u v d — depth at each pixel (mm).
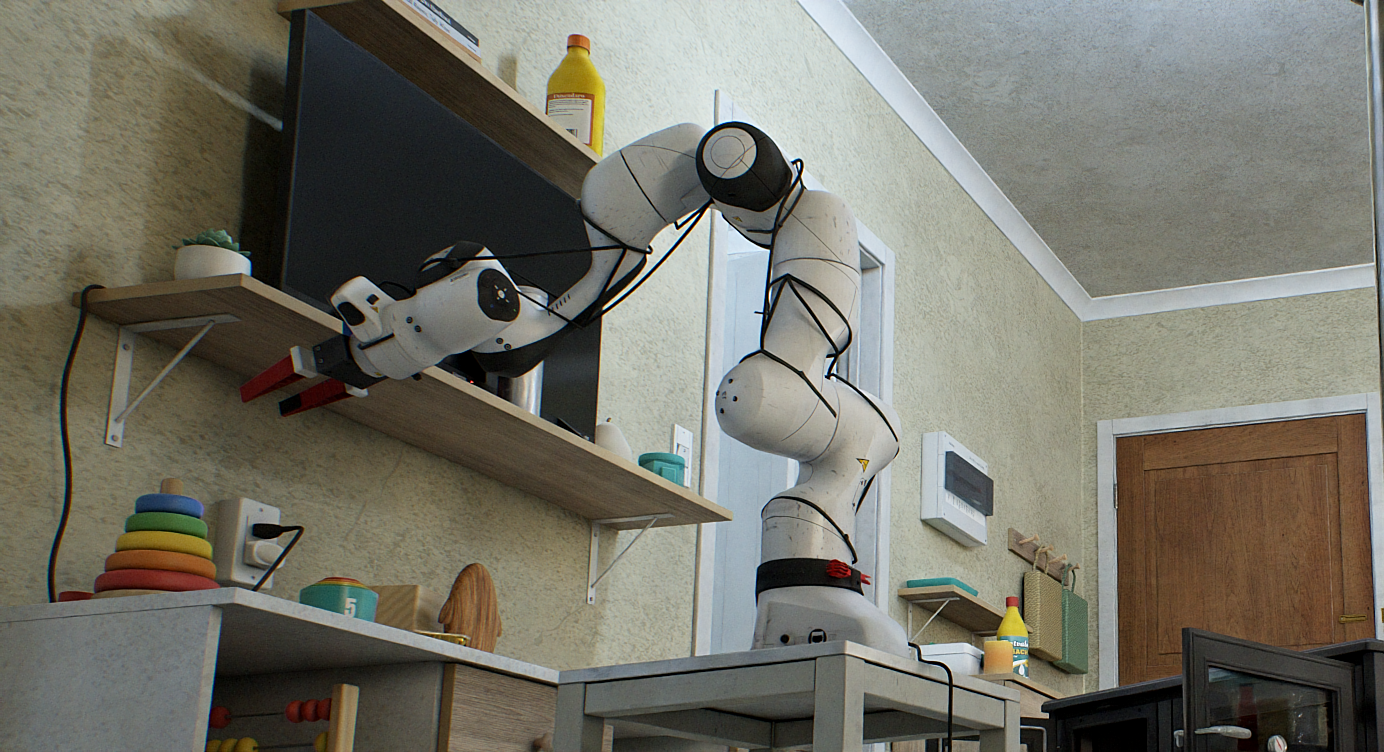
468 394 2642
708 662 1968
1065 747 4077
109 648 1989
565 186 3243
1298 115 5110
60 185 2308
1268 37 4693
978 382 5398
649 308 3602
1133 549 6229
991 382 5510
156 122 2460
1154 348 6382
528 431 2816
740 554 4413
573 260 3117
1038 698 4698
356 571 2737
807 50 4426
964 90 4941
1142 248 6004
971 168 5369
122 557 2055
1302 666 3297
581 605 3288
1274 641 6014
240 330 2388
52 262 2286
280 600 2023
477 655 2339
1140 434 6320
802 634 2091
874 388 4667
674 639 3588
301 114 2522
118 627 1993
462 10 3112
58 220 2300
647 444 3550
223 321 2349
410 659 2302
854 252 2264
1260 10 4565
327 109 2571
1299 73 4878
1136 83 4915
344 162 2593
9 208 2238
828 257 2230
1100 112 5073
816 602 2100
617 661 3387
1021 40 4688
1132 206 5681
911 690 2013
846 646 1900
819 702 1897
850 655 1906
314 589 2193
